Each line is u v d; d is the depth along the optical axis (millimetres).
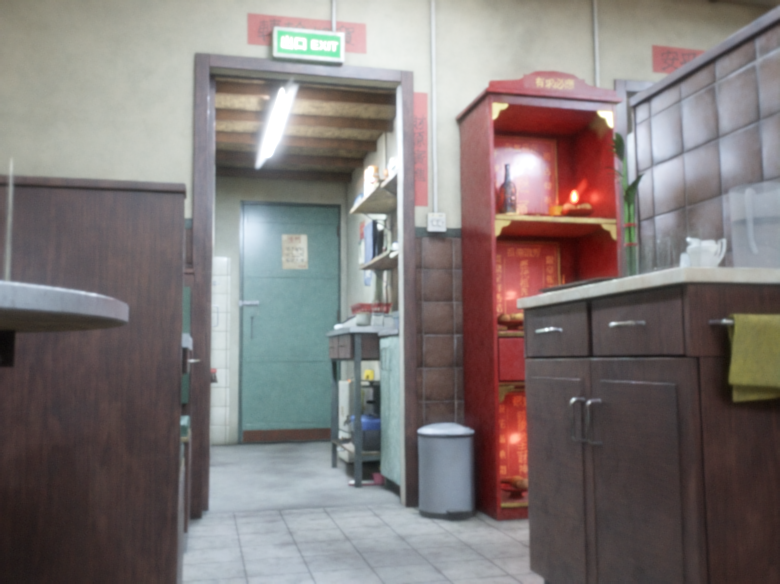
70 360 1578
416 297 3582
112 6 3372
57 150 3261
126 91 3352
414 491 3481
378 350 4107
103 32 3352
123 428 1591
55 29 3305
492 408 3229
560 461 2011
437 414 3553
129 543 1573
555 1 3905
